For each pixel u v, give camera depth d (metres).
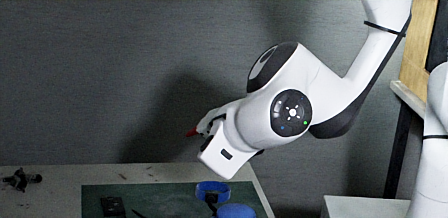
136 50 2.026
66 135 2.070
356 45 2.284
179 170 1.472
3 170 1.340
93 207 1.275
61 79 1.980
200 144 2.256
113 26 1.964
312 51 2.239
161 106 2.143
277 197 2.463
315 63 1.072
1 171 1.335
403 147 2.448
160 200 1.343
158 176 1.433
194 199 1.369
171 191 1.382
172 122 2.183
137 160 2.201
